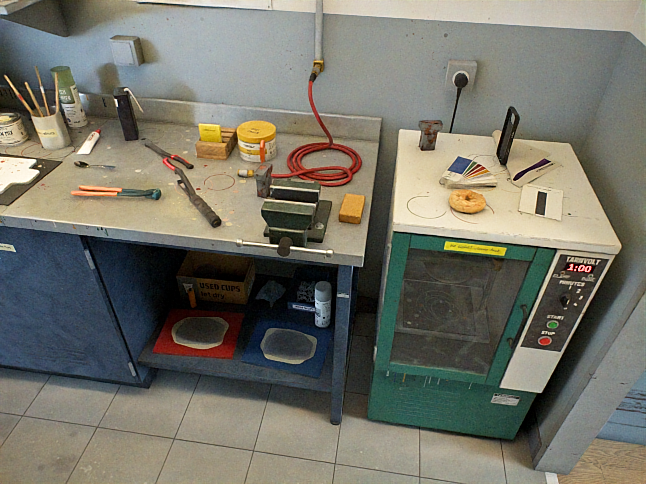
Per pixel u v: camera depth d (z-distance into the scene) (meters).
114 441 1.780
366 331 2.207
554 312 1.323
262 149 1.463
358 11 1.472
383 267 1.783
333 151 1.644
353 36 1.519
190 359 1.799
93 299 1.538
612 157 1.416
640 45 1.329
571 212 1.258
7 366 1.999
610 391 1.402
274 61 1.606
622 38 1.415
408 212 1.242
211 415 1.868
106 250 1.506
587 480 1.710
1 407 1.877
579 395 1.437
